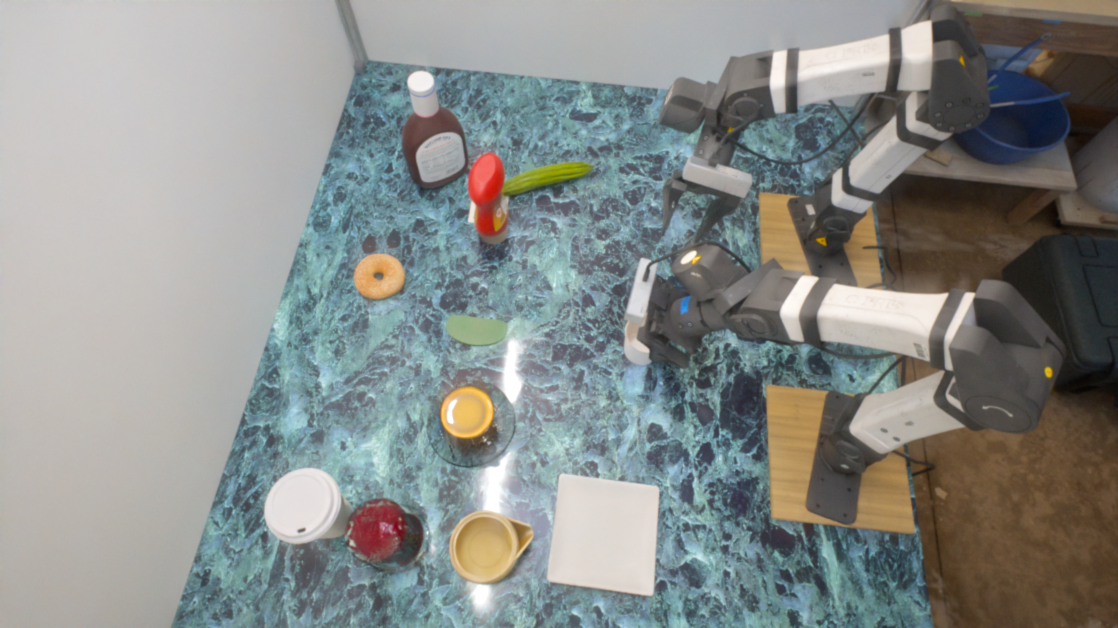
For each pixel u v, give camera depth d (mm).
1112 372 1564
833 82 779
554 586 878
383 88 1261
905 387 750
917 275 1934
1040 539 1611
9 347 558
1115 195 1879
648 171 1190
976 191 2076
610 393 1000
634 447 964
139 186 697
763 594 880
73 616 668
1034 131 1876
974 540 1605
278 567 880
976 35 1423
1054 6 1313
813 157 905
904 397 729
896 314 627
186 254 792
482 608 864
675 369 1020
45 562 623
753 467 956
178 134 753
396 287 1051
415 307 1056
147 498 767
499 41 1213
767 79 798
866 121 1907
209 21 790
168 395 786
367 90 1258
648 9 1115
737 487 942
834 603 878
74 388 635
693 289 794
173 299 775
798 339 727
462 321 1042
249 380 981
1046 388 581
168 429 793
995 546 1600
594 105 1256
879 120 1910
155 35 698
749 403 999
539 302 1066
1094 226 1928
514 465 948
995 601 1546
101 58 626
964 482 1667
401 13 1178
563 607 867
